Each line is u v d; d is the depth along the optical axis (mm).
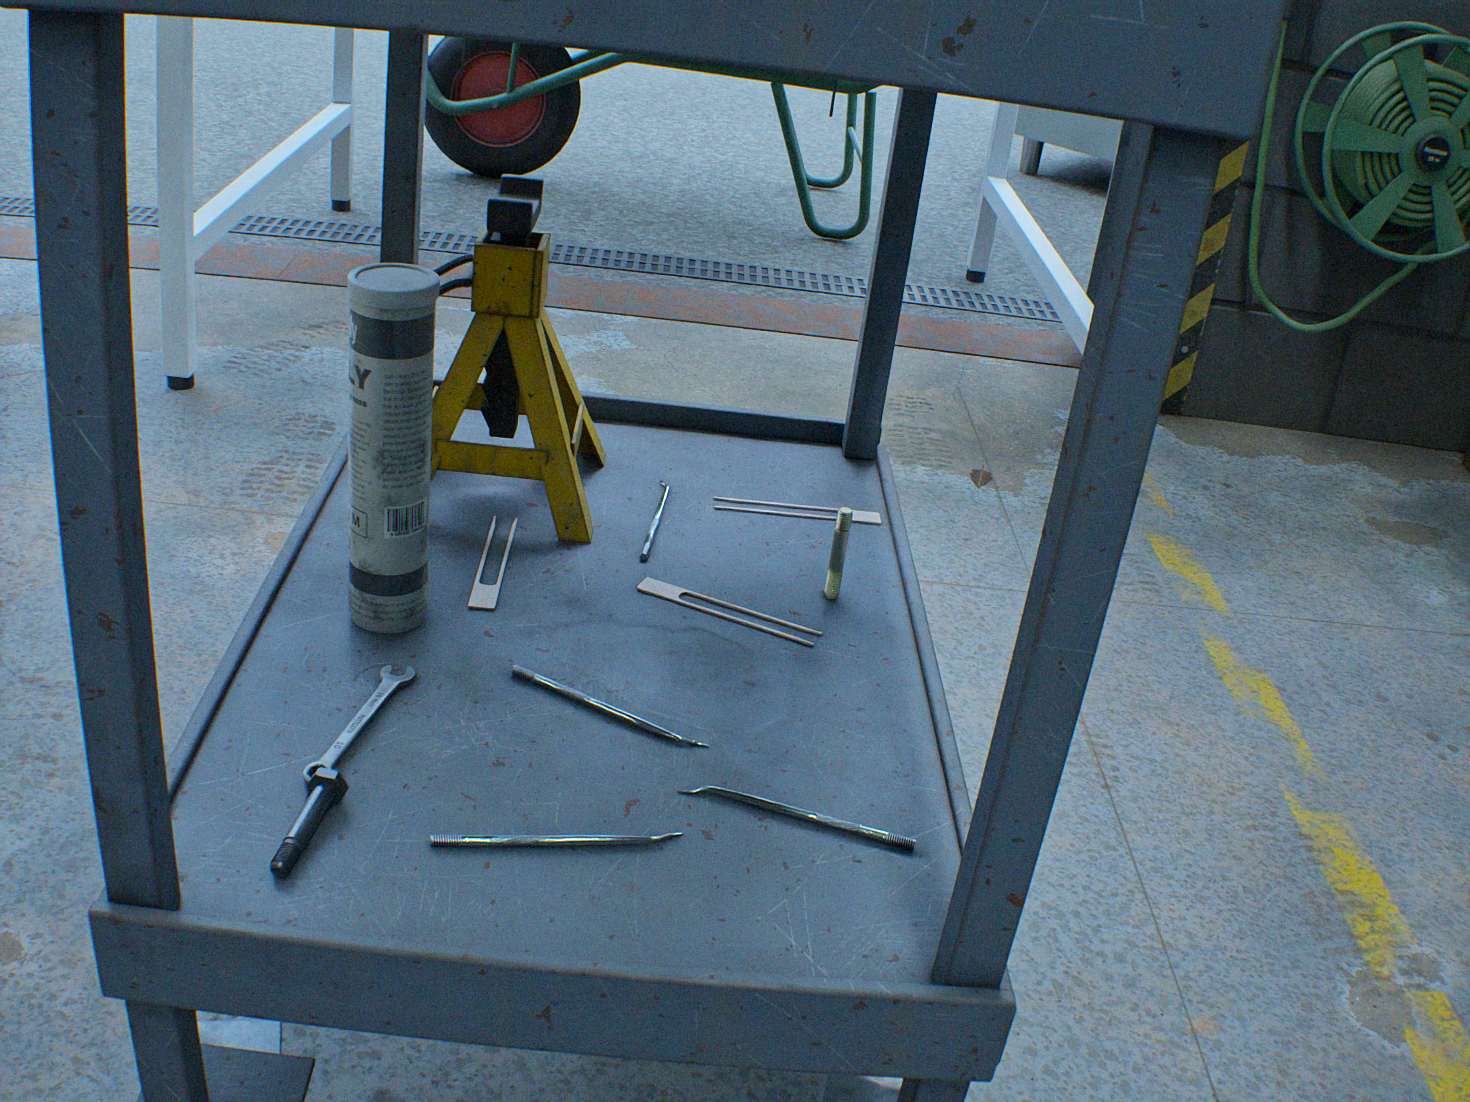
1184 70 522
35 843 1185
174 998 726
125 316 592
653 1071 1072
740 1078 1077
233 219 2152
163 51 1822
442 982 720
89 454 597
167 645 1479
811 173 3685
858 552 1206
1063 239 3433
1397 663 1782
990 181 2869
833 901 822
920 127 1229
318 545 1103
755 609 1102
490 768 890
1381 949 1288
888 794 918
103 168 545
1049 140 3912
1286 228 2313
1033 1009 1179
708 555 1168
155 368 2103
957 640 1700
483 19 509
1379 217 2133
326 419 2017
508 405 1181
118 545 618
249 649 967
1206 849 1399
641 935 778
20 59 4012
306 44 4543
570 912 786
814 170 3719
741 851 851
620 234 2991
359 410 935
